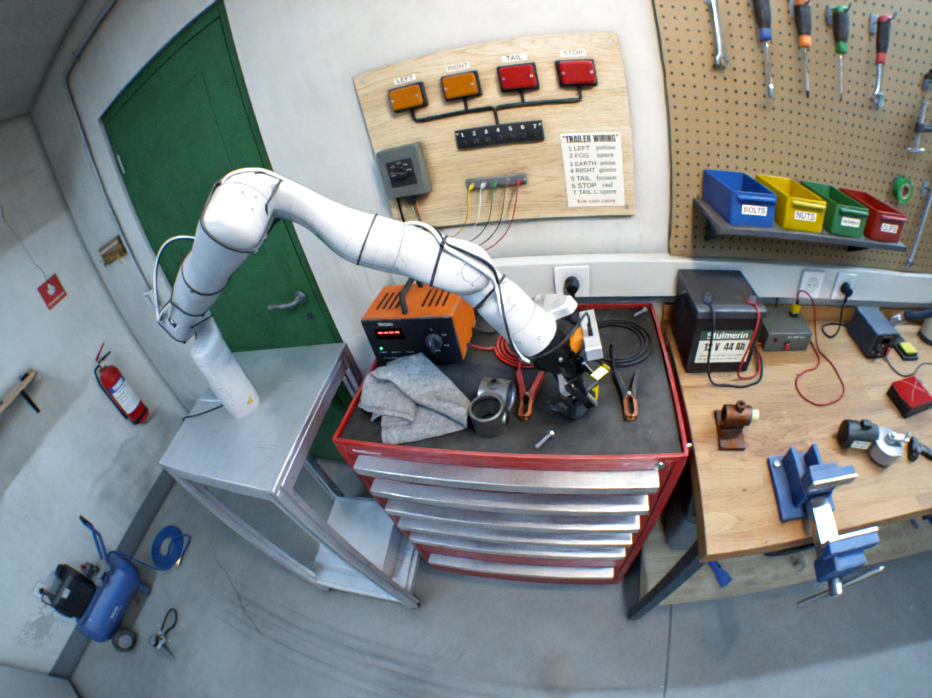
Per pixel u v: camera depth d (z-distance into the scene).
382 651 1.087
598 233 0.828
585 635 1.007
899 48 0.241
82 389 1.345
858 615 0.572
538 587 1.214
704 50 0.459
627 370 0.731
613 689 0.802
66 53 0.601
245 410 0.811
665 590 0.707
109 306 1.544
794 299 0.749
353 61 0.668
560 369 0.579
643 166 0.693
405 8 0.567
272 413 0.805
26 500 0.878
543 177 0.759
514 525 0.745
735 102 0.505
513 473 0.646
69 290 1.256
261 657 1.051
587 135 0.671
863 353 0.593
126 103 0.784
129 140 0.887
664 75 0.545
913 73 0.251
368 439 0.736
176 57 0.676
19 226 0.893
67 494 1.134
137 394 1.743
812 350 0.674
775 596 0.820
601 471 0.604
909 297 0.527
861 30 0.264
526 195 0.797
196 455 0.734
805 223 0.479
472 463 0.667
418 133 0.753
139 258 1.266
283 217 0.458
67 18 0.484
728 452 0.573
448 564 1.055
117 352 1.608
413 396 0.745
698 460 0.585
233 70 0.713
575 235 0.847
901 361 0.513
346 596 1.301
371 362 1.300
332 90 0.724
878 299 0.586
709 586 0.856
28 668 0.573
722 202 0.564
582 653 0.953
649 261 0.791
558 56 0.574
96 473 1.360
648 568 0.993
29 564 0.790
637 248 0.823
